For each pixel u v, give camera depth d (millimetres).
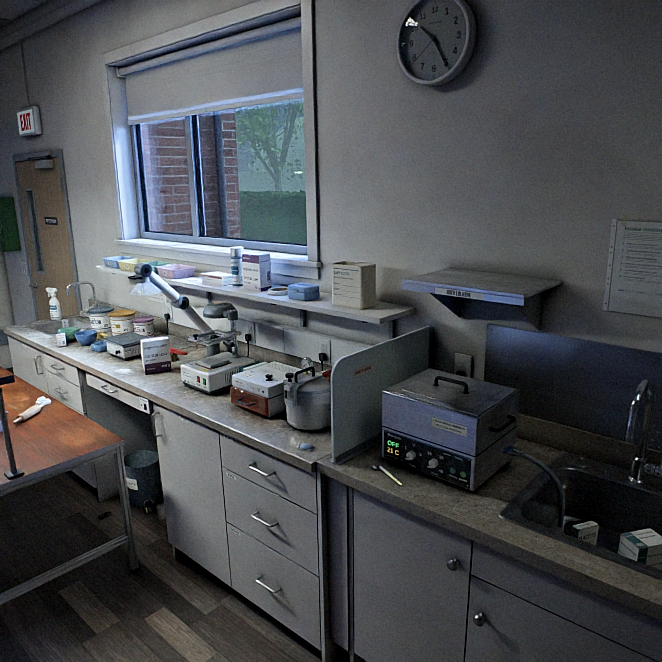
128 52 3235
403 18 1998
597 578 1333
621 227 1704
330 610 2100
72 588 2642
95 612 2490
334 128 2366
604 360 1819
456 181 2045
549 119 1782
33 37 4032
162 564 2810
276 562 2218
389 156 2214
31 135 4319
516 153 1876
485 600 1617
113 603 2545
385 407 1861
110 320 3514
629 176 1662
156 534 3053
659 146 1593
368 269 2238
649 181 1629
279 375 2374
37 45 4014
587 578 1347
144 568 2781
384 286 2363
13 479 2236
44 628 2396
